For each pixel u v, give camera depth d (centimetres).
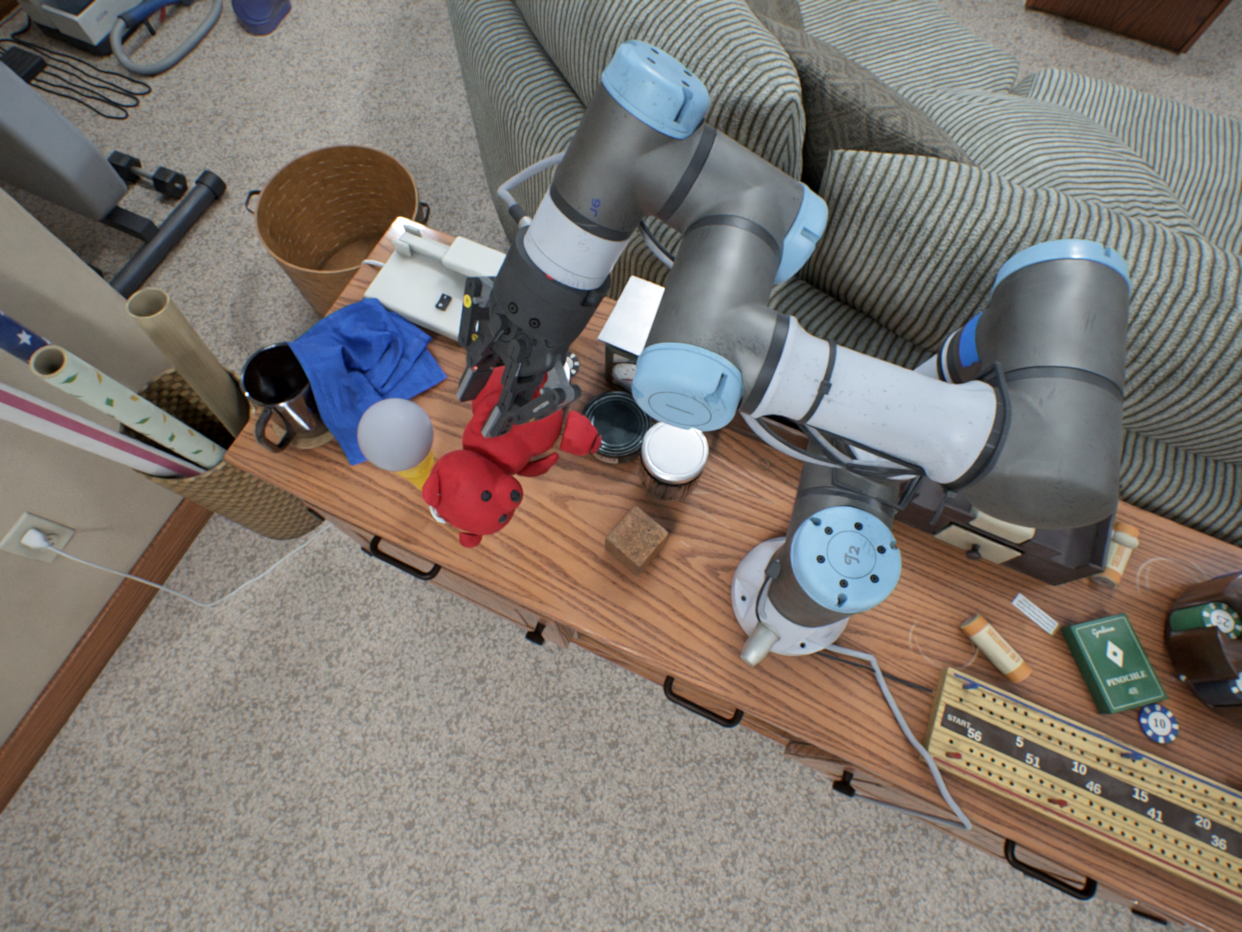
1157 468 85.3
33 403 88.2
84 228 183.2
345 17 213.7
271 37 210.3
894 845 130.6
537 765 135.4
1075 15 211.8
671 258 47.5
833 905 127.0
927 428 37.7
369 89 202.5
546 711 139.1
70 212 185.2
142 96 201.0
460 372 86.4
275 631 144.7
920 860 129.7
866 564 56.5
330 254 178.8
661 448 74.2
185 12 214.2
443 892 127.4
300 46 208.9
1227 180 129.2
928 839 131.0
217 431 138.3
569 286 45.6
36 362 78.5
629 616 75.3
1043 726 69.6
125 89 201.0
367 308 87.2
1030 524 39.5
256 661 142.5
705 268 38.5
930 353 91.9
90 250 180.6
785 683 72.8
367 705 139.4
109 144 194.1
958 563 77.7
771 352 37.0
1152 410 79.5
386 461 61.7
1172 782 67.7
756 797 133.5
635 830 131.3
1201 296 72.4
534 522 79.2
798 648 71.8
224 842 130.2
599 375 86.3
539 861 129.3
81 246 181.1
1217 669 67.7
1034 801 67.1
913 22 144.8
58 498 116.7
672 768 135.4
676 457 73.8
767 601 68.2
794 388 37.9
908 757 70.2
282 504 135.4
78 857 129.2
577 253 43.8
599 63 93.5
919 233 77.7
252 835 130.7
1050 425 37.1
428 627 145.2
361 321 88.4
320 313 164.0
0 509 107.7
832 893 127.7
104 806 132.4
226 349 169.8
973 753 68.6
